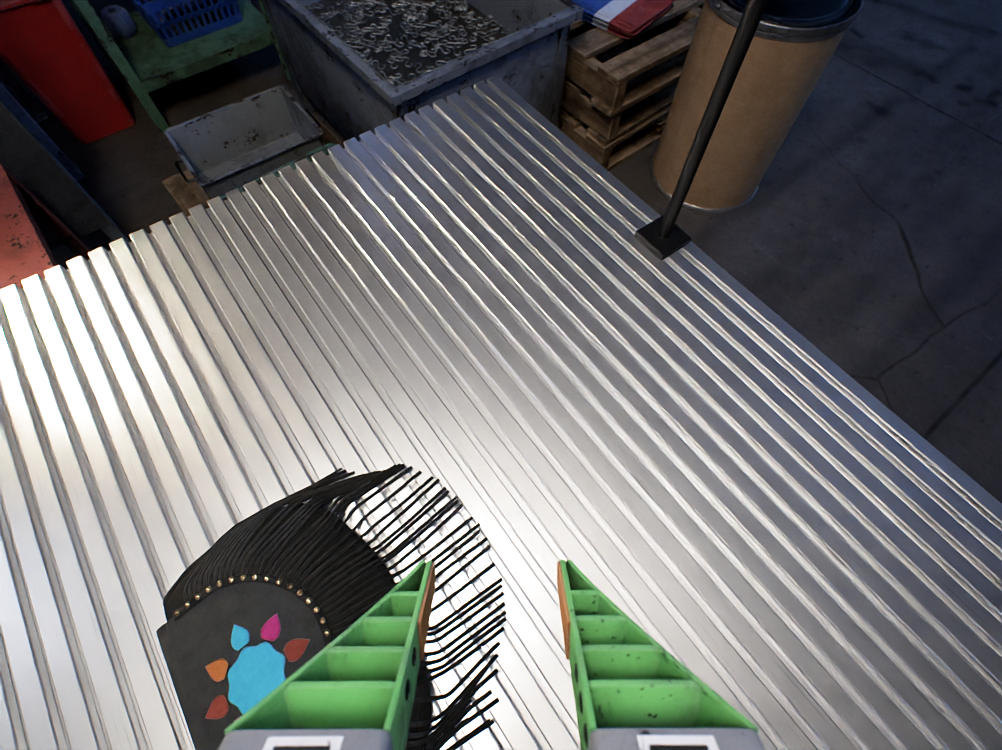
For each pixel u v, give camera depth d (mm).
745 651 525
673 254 766
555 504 602
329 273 747
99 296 724
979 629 535
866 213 1943
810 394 658
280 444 622
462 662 515
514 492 608
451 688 505
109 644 525
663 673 149
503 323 706
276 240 790
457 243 774
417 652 161
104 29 1797
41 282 737
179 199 1774
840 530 584
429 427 633
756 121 1606
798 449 623
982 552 568
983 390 1594
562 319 710
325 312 728
